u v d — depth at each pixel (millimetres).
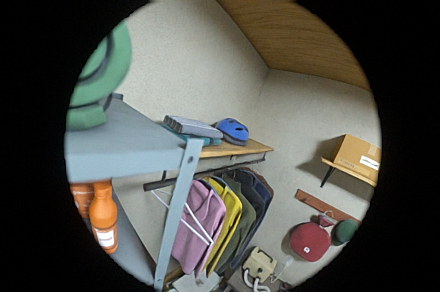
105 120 165
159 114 650
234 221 742
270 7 539
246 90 1135
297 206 1116
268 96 1277
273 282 1103
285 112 1189
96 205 254
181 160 214
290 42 759
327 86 994
